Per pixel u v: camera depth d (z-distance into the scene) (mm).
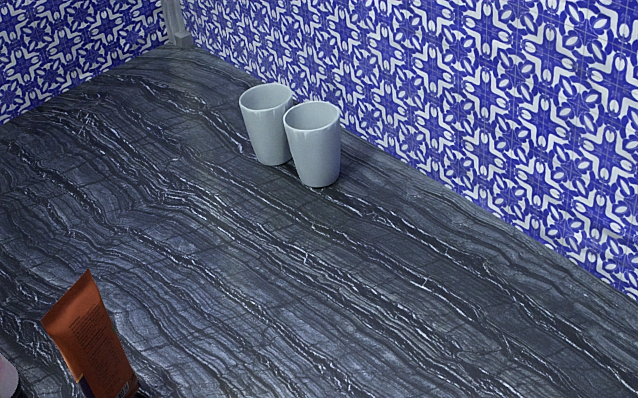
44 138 1235
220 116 1260
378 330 923
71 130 1249
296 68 1233
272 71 1295
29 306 947
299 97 1278
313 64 1190
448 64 966
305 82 1237
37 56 1265
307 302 955
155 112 1277
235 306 949
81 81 1368
